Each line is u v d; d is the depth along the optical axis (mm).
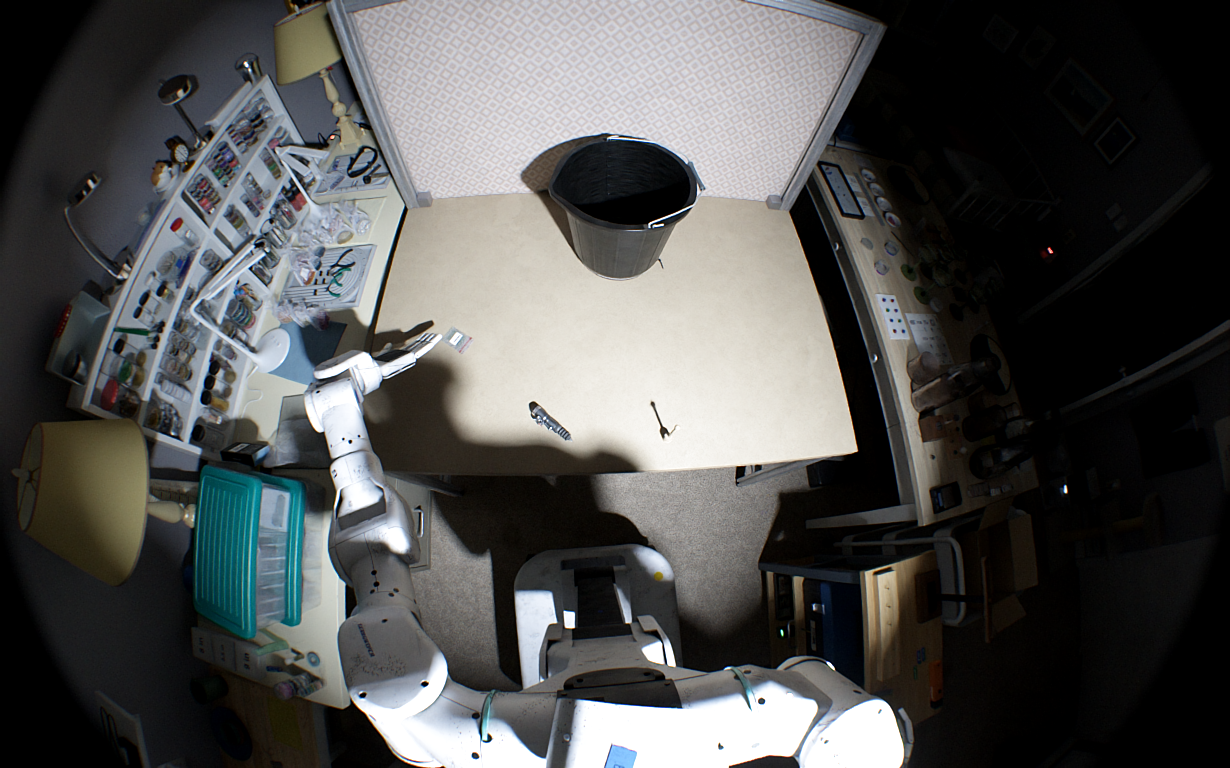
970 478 961
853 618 1015
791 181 1142
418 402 904
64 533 244
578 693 304
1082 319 2404
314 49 895
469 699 290
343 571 457
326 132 1407
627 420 923
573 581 1050
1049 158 1686
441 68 764
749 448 913
